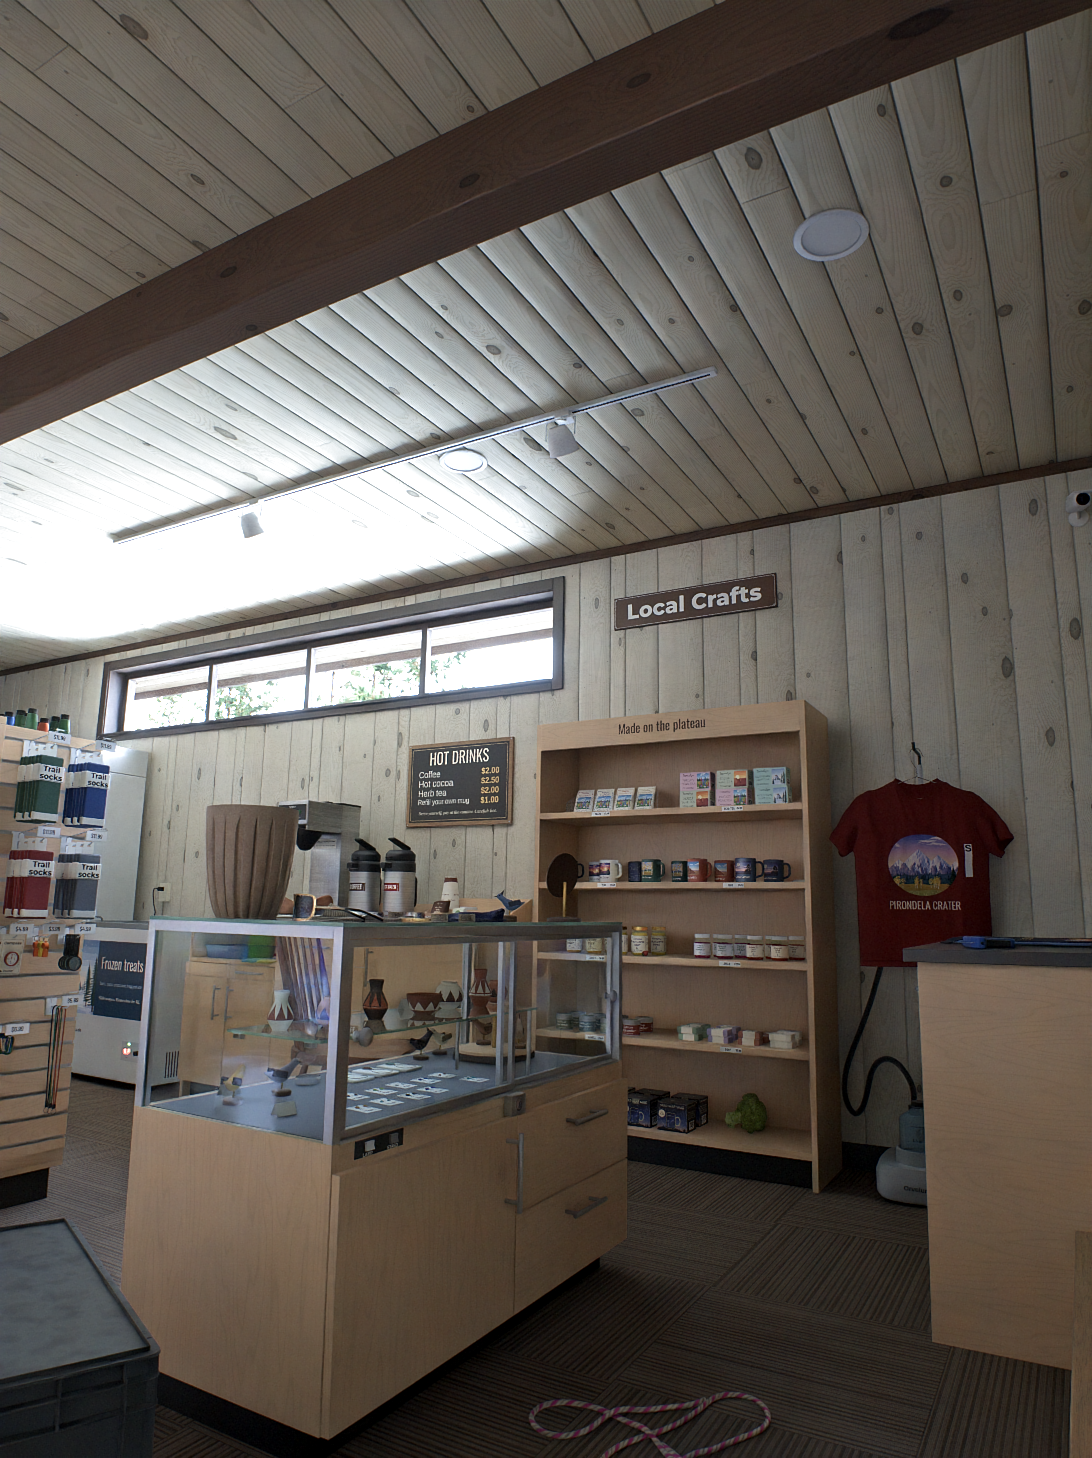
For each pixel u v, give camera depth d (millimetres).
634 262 2547
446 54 1916
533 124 1983
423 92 2010
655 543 4455
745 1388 1882
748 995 3857
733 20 1764
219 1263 1707
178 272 2575
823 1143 3348
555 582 4706
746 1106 3584
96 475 3881
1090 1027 2047
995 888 3478
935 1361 1998
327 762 5306
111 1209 2907
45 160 2201
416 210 2122
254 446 3622
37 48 1897
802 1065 3700
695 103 1777
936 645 3737
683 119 1812
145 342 2596
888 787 3500
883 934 3388
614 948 2687
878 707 3812
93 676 6601
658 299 2703
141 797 5984
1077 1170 2011
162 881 5852
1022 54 1872
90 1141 3729
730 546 4270
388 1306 1683
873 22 1610
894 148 2131
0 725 2908
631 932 4169
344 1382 1570
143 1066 1899
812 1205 3106
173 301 2561
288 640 5683
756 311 2746
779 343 2900
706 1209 3055
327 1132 1632
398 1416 1753
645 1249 2680
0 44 1885
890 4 1599
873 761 3785
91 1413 1080
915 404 3228
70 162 2208
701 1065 3906
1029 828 3454
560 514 4208
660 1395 1851
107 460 3751
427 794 4884
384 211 2178
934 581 3783
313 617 5565
